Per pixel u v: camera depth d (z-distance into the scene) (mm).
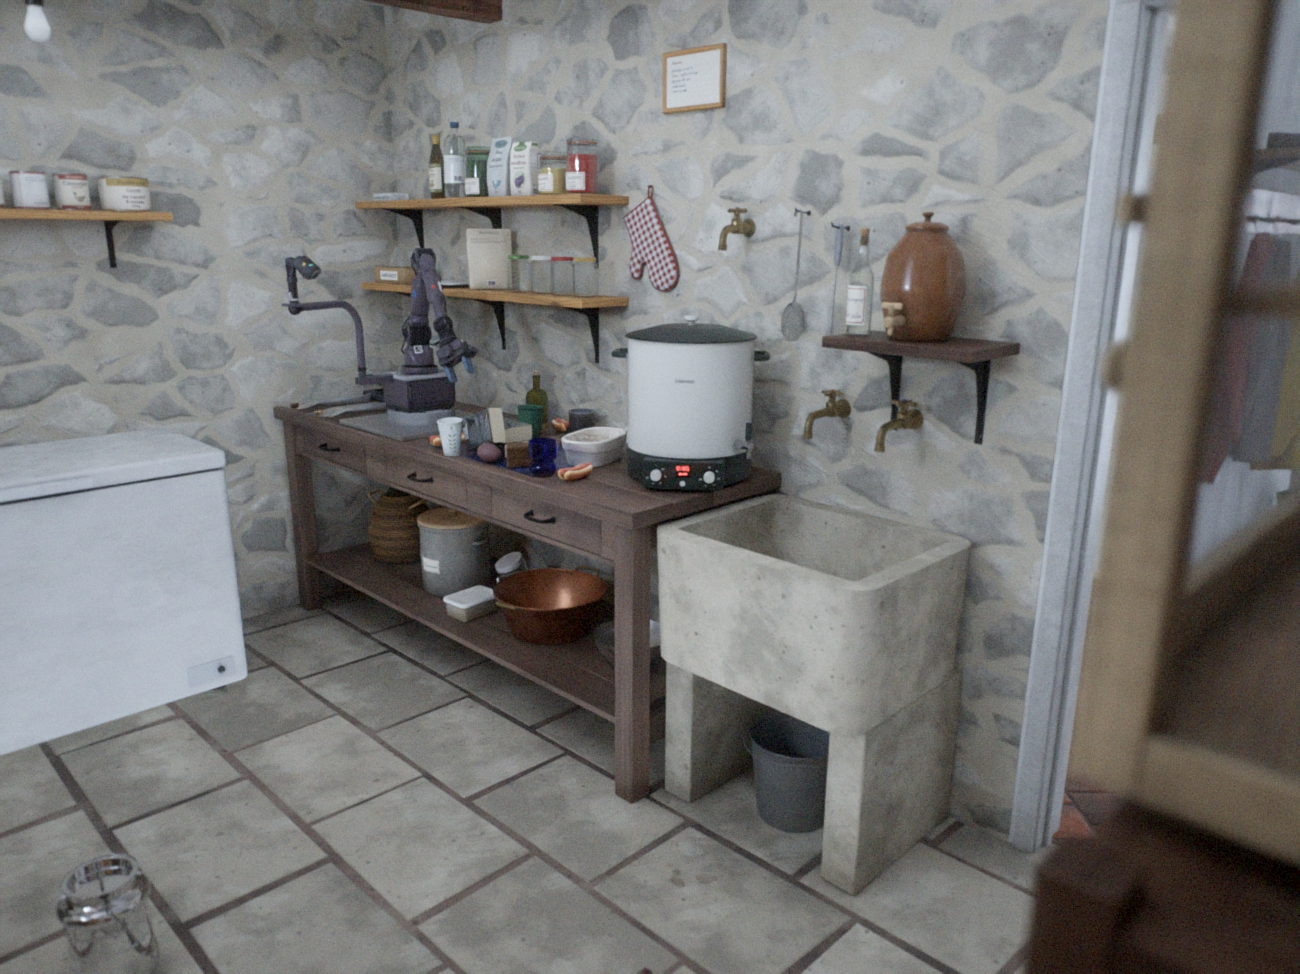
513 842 2495
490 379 3790
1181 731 550
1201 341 486
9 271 3128
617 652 2585
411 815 2607
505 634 3195
